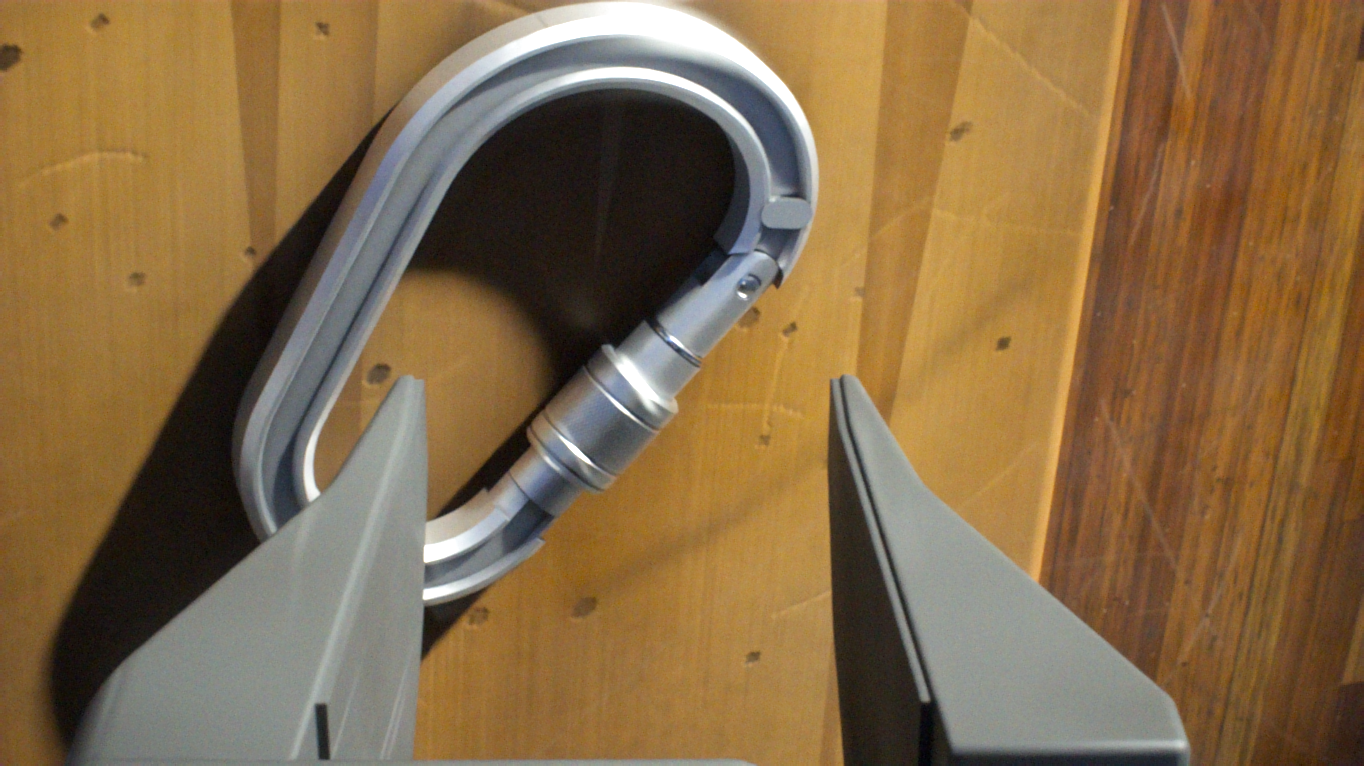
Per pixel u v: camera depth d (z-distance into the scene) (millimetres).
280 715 228
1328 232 1620
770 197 321
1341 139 1589
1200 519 1697
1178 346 1622
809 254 337
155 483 321
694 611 358
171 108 298
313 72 302
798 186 322
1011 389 358
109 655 330
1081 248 352
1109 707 230
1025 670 236
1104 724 227
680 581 355
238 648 239
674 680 363
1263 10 1524
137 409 315
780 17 319
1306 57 1551
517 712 356
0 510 315
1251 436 1678
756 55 321
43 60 290
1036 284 351
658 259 330
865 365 348
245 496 316
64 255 302
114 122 297
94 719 228
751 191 320
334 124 306
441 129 303
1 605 321
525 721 357
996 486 366
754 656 365
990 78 334
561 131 317
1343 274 1640
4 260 300
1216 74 1535
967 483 364
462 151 304
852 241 338
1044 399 361
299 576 251
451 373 327
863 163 333
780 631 365
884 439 279
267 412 311
